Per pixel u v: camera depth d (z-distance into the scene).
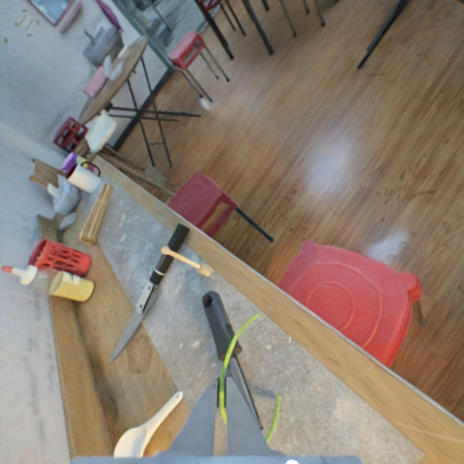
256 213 1.538
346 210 1.207
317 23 2.018
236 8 3.235
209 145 2.199
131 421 0.428
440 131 1.107
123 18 3.094
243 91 2.248
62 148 2.966
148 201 0.728
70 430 0.417
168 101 3.259
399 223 1.047
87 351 0.591
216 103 2.454
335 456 0.115
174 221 0.607
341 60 1.671
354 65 1.582
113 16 2.984
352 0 1.876
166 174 2.440
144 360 0.471
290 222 1.365
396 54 1.426
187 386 0.392
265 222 1.467
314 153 1.470
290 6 2.404
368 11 1.720
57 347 0.558
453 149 1.046
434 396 0.780
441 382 0.784
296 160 1.530
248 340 0.365
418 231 0.994
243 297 0.401
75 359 0.555
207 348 0.400
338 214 1.222
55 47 2.843
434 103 1.176
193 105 2.750
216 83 2.644
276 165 1.612
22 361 0.492
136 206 0.758
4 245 0.816
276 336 0.344
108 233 0.793
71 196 1.062
